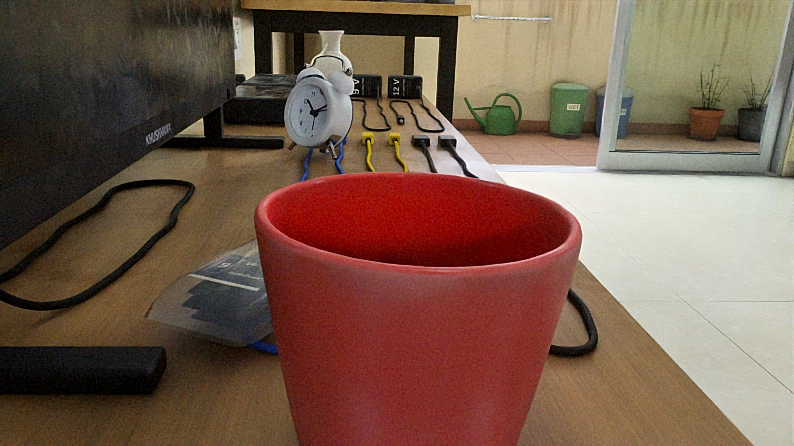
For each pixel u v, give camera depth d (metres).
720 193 2.895
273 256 0.181
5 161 0.285
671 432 0.257
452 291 0.161
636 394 0.283
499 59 4.238
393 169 0.694
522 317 0.173
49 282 0.378
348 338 0.172
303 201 0.236
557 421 0.262
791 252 2.145
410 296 0.161
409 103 1.226
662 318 1.624
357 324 0.169
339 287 0.166
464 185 0.254
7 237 0.288
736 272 1.951
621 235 2.263
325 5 1.639
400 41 2.959
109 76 0.407
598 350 0.320
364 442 0.188
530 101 4.337
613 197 2.766
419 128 0.953
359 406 0.182
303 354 0.187
